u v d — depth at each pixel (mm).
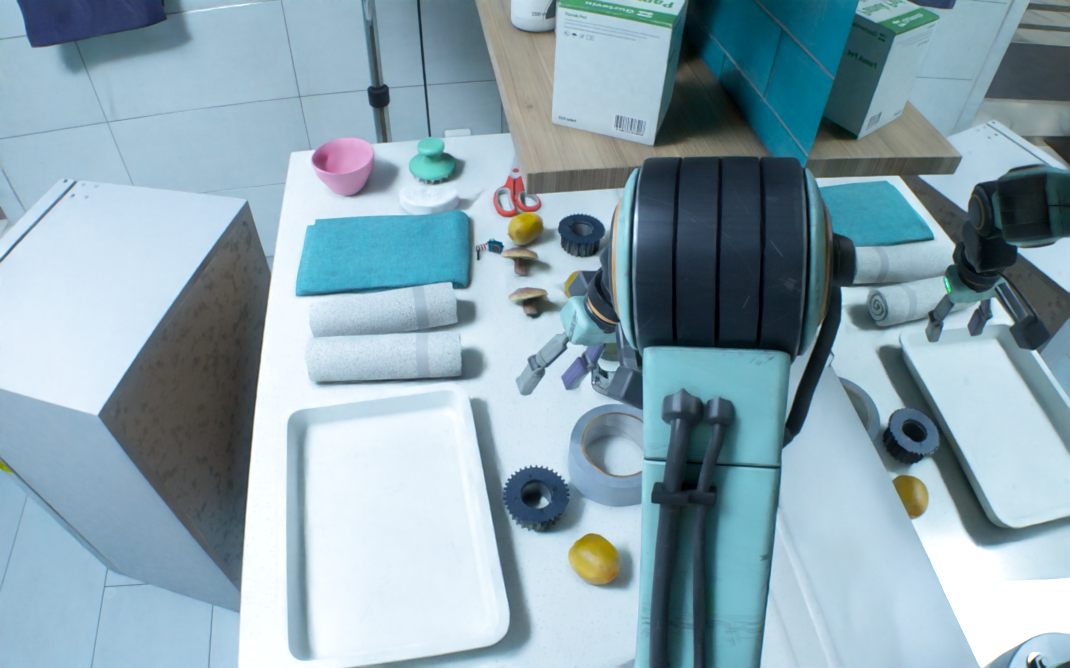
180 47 1701
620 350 501
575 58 583
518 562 704
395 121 2018
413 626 648
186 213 1133
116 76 1715
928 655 445
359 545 703
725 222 192
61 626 1424
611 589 687
